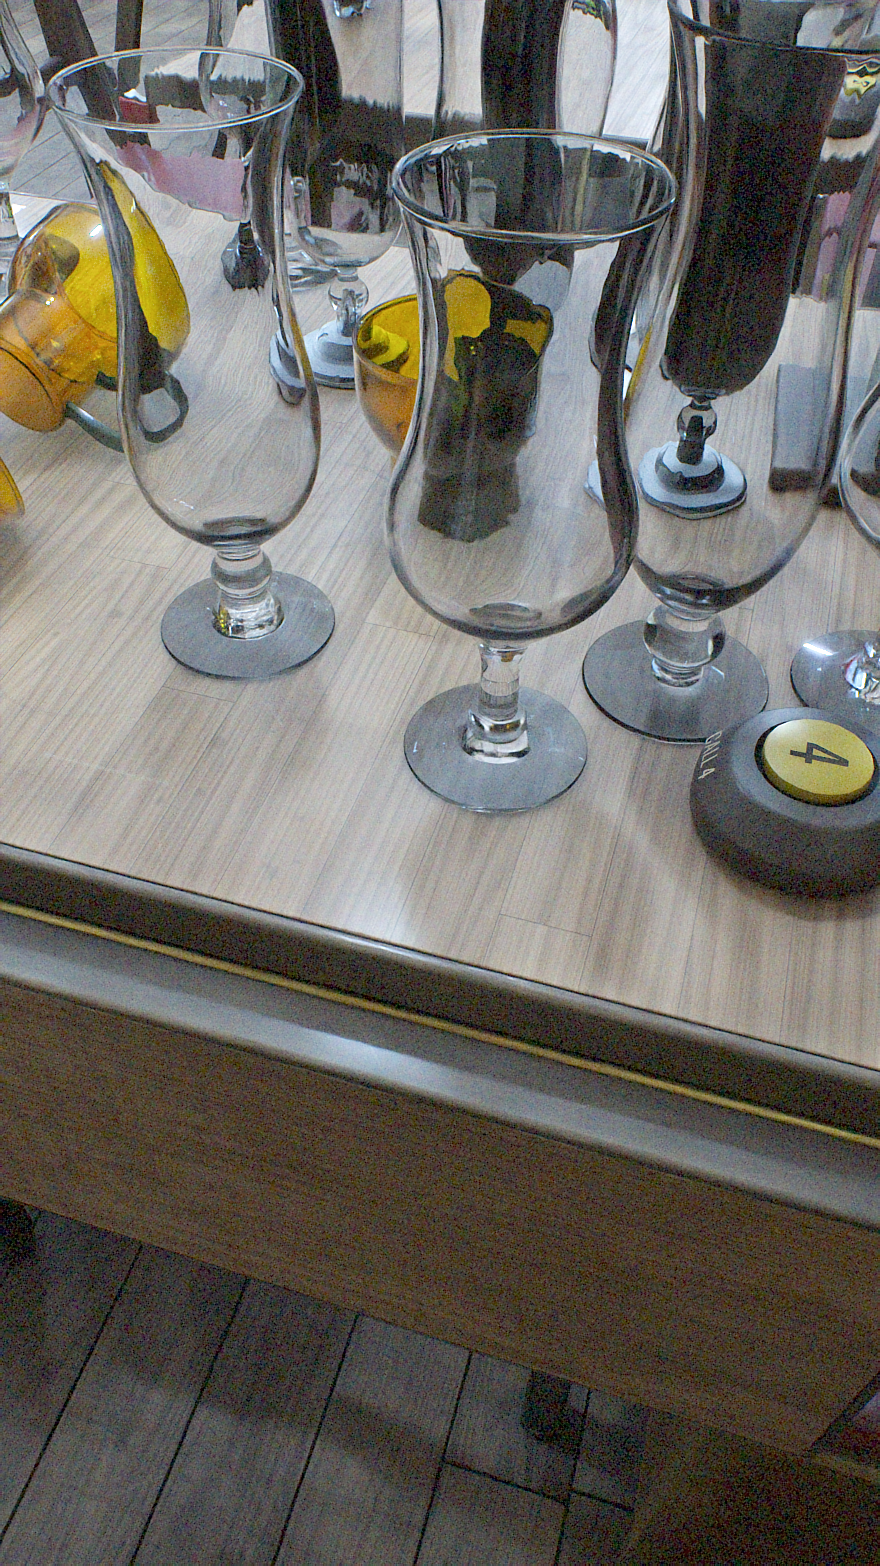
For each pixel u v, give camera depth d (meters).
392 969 0.384
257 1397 0.931
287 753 0.444
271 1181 0.467
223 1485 0.888
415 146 0.969
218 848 0.411
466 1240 0.451
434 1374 0.944
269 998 0.402
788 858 0.389
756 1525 0.666
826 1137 0.369
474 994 0.380
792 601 0.512
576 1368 0.516
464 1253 0.461
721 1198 0.367
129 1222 0.556
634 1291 0.438
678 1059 0.371
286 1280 0.548
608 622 0.501
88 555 0.530
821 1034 0.362
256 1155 0.453
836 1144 0.368
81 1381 0.937
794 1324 0.417
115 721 0.455
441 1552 0.860
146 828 0.417
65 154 2.838
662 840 0.416
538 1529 0.871
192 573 0.521
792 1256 0.380
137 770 0.437
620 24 1.144
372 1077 0.382
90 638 0.489
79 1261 1.003
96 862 0.406
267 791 0.430
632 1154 0.365
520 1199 0.411
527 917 0.392
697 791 0.413
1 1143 0.531
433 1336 0.543
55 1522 0.870
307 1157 0.440
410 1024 0.396
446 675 0.476
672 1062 0.373
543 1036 0.385
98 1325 0.967
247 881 0.401
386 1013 0.398
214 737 0.449
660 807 0.427
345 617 0.501
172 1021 0.396
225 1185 0.485
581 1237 0.418
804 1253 0.377
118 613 0.501
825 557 0.535
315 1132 0.422
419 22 1.140
